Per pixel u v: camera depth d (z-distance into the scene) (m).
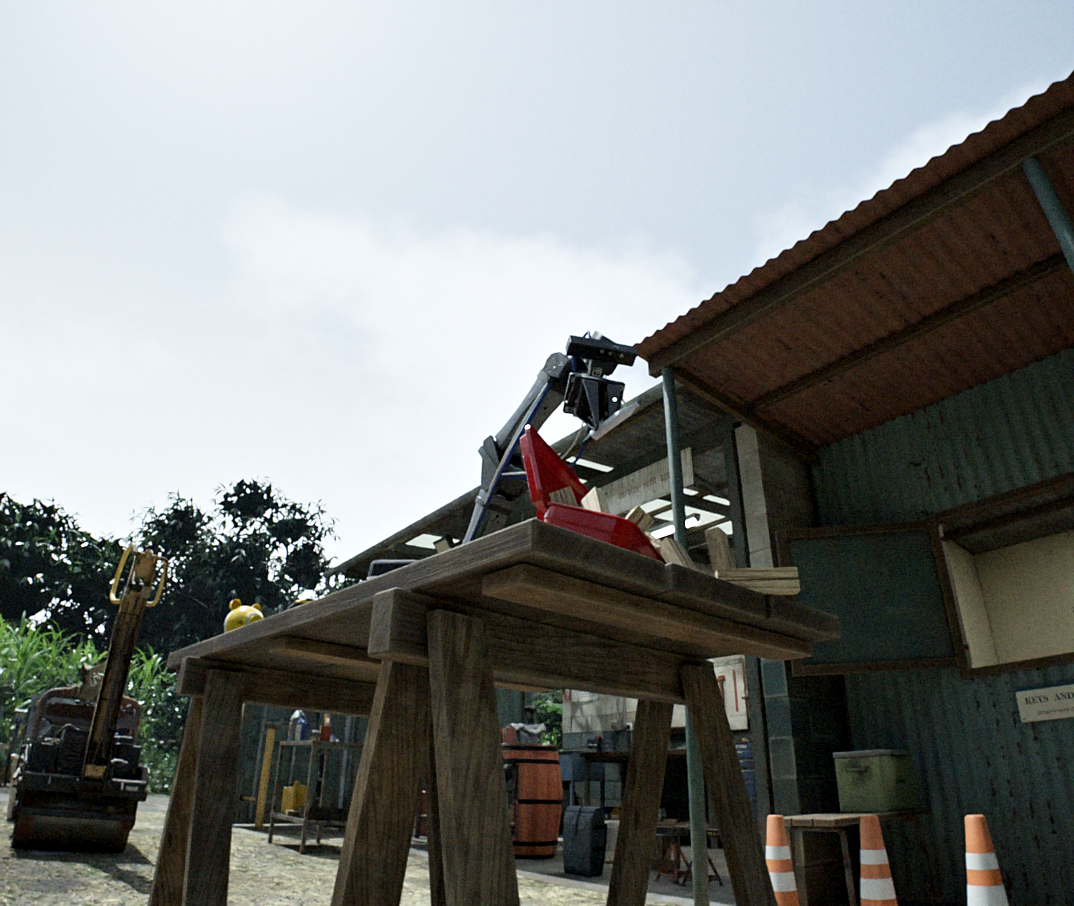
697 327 3.360
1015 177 2.371
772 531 3.747
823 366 3.506
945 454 3.537
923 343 3.270
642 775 1.006
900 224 2.545
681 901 3.253
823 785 3.265
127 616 4.143
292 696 1.309
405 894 3.322
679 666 1.014
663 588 0.700
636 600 0.708
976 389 3.474
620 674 0.917
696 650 1.005
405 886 3.574
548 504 0.890
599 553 0.649
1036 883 2.609
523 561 0.619
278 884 3.342
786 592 0.824
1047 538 5.008
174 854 1.175
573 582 0.653
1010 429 3.279
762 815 3.230
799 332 3.292
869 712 3.464
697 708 0.968
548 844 5.127
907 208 2.537
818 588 3.445
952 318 3.002
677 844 4.024
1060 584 4.839
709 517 6.662
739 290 3.099
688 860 5.029
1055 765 2.695
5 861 3.045
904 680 3.365
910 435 3.733
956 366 3.384
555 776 5.369
